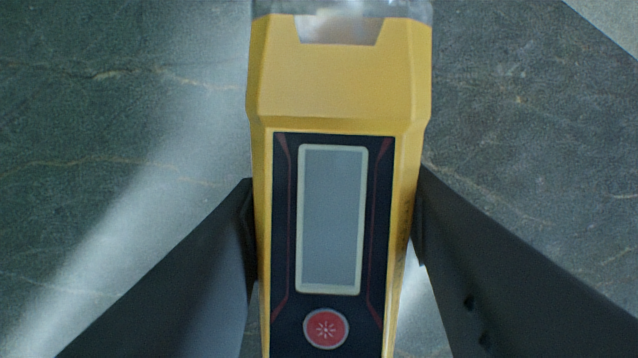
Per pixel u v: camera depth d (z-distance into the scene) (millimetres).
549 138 149
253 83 77
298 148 76
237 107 141
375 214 78
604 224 151
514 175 148
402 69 70
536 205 149
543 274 55
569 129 149
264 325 84
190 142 140
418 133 81
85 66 137
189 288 62
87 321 139
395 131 74
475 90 146
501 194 148
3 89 136
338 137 75
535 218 149
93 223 138
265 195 78
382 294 81
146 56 138
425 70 77
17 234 137
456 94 146
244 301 82
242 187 97
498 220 148
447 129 146
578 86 149
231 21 140
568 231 150
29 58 136
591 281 151
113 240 139
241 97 141
